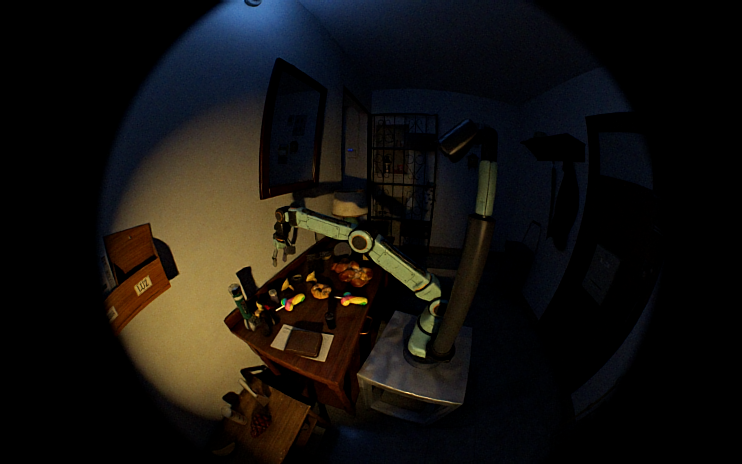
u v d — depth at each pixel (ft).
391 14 1.466
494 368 2.969
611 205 1.330
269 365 1.800
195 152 0.909
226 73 0.786
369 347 3.406
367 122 6.428
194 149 0.884
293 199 2.733
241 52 0.756
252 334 1.435
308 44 1.720
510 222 6.679
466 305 1.040
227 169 1.383
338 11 1.272
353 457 1.241
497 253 7.291
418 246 7.680
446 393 1.308
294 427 1.023
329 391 2.303
